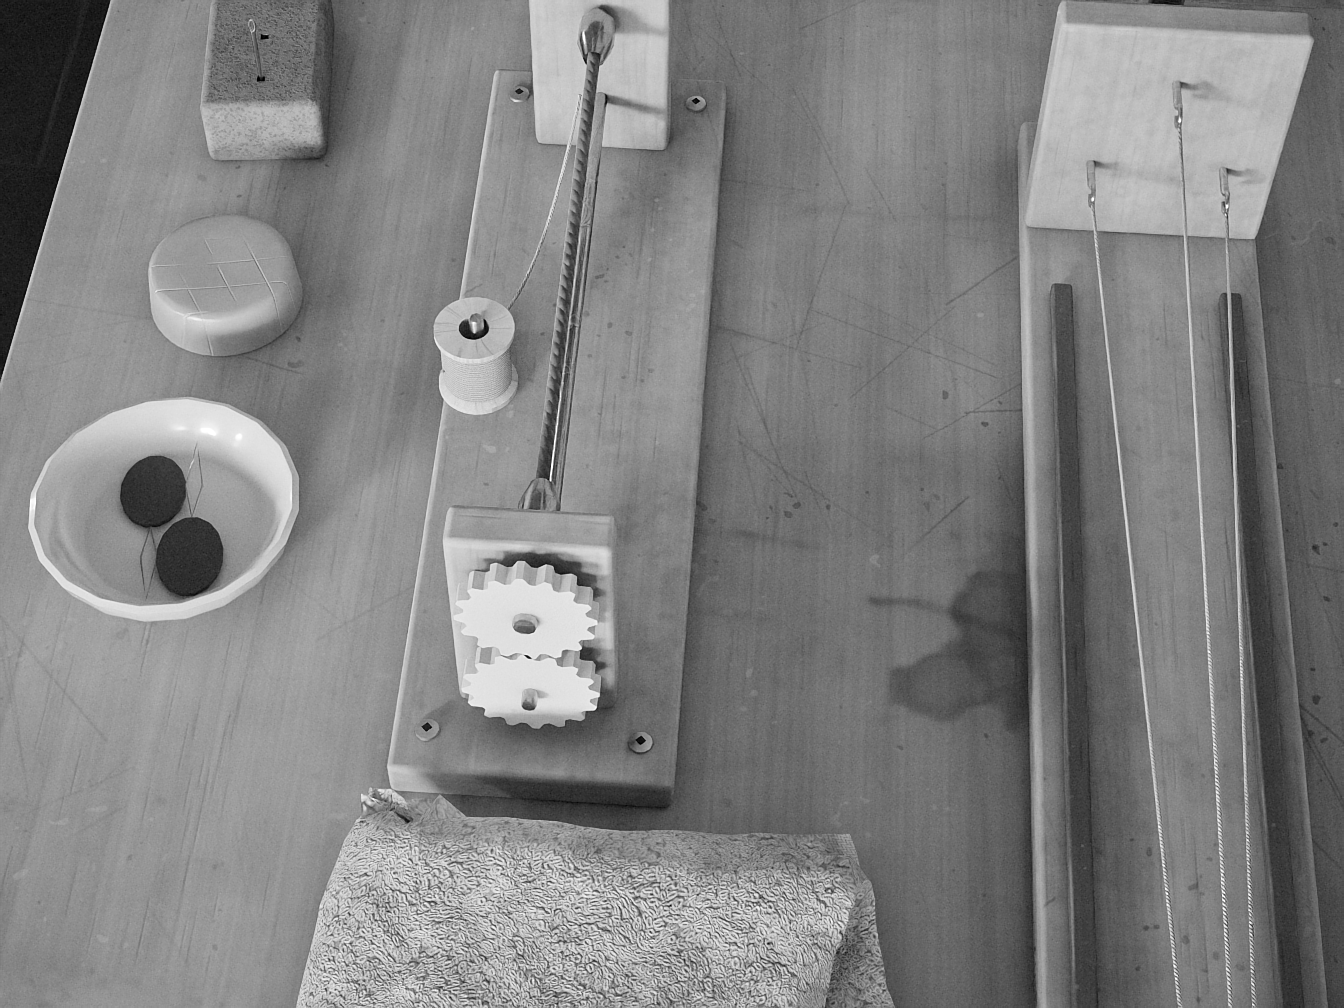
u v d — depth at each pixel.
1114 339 0.710
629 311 0.714
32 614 0.665
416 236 0.746
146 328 0.724
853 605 0.670
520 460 0.682
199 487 0.686
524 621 0.583
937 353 0.721
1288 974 0.589
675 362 0.703
